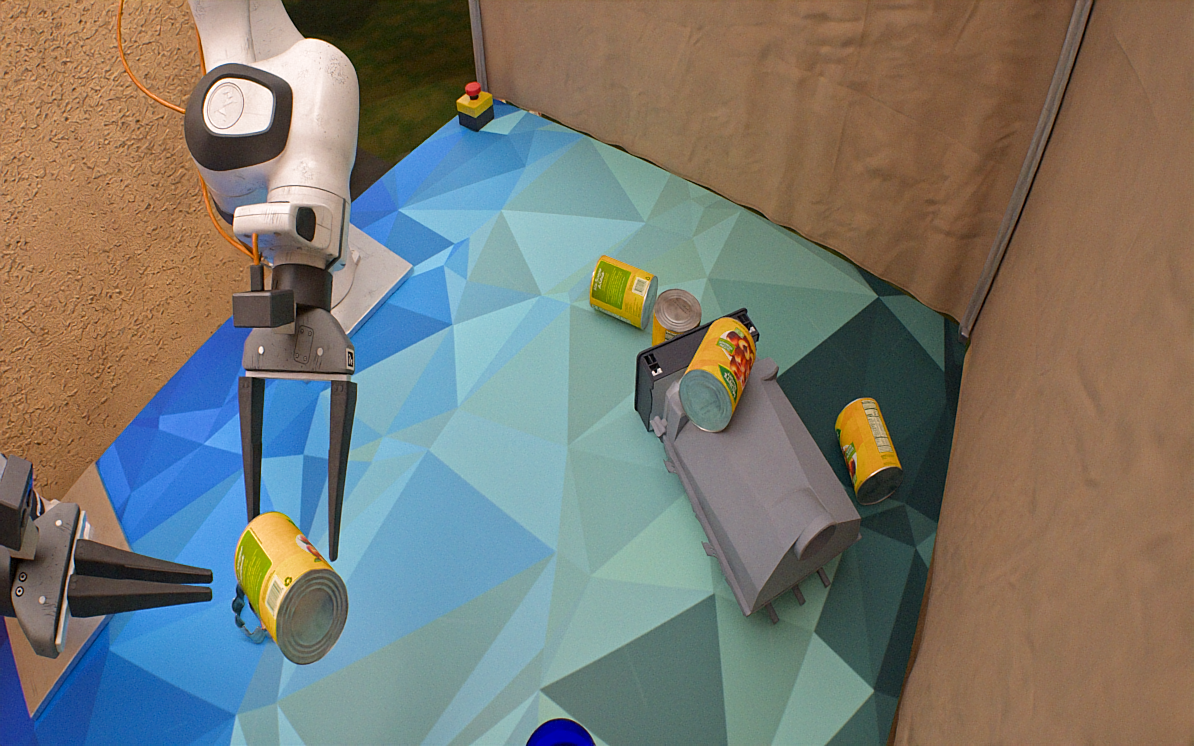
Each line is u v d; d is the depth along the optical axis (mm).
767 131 1070
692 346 828
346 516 793
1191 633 176
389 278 1058
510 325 1001
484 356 962
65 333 948
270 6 725
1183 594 195
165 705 617
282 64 486
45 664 607
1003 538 510
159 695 624
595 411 894
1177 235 287
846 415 801
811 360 943
